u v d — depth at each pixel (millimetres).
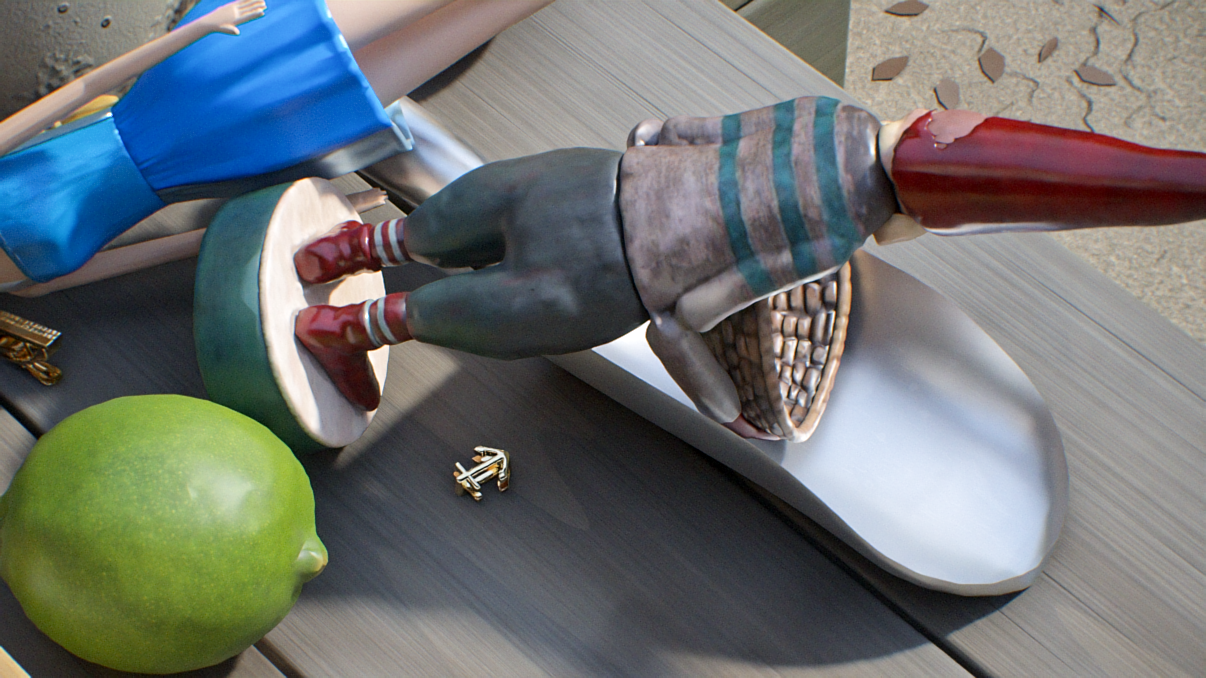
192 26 691
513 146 792
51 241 719
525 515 716
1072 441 726
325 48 698
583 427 732
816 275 654
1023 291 756
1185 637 689
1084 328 748
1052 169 627
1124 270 1906
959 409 723
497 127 796
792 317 727
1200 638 689
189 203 782
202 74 703
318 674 689
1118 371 739
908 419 724
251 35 700
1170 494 715
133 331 755
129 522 646
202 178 719
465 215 680
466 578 705
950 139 639
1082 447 724
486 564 707
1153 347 743
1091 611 695
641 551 708
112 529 646
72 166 716
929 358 726
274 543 658
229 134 708
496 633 695
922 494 713
